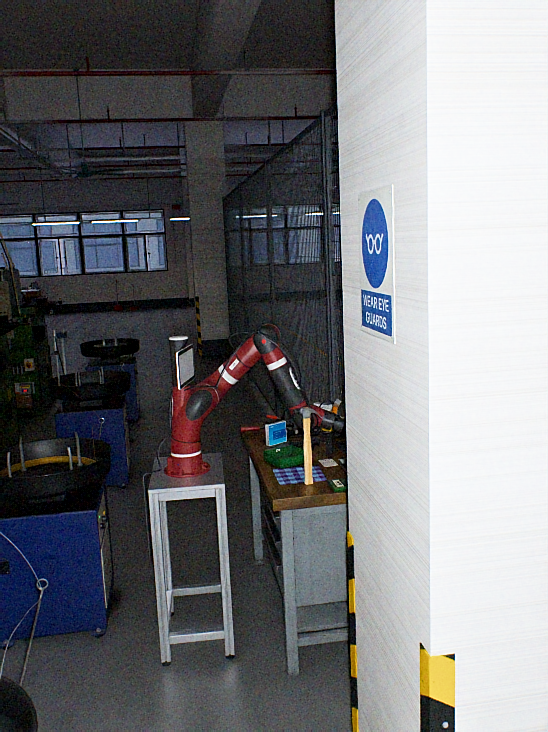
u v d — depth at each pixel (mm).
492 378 1258
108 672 2963
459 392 1252
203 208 11021
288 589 2824
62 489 3092
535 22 1167
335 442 3414
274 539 2909
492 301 1234
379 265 1466
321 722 2598
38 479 3043
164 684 2865
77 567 3194
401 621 1498
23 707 1535
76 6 7744
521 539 1321
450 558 1303
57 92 10405
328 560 2889
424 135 1181
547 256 1238
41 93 10371
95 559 3202
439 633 1324
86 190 20045
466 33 1151
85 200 20084
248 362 3124
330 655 3015
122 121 10406
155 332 14874
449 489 1279
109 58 9900
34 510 3187
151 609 3465
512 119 1188
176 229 20740
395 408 1438
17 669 3013
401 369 1383
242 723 2611
